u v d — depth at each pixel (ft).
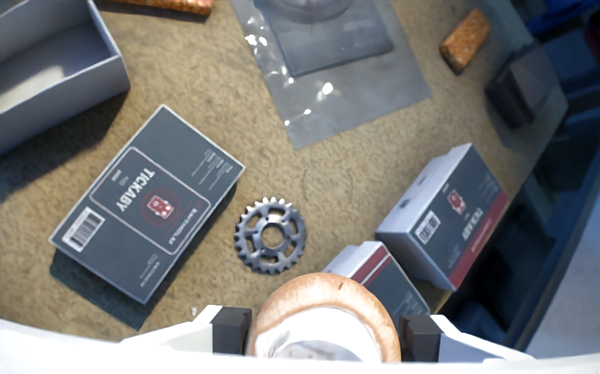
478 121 1.440
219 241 0.932
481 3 1.579
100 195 0.742
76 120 0.812
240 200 0.970
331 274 0.328
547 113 1.703
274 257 0.992
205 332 0.285
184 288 0.879
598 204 1.280
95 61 0.839
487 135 1.455
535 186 5.017
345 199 1.115
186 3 0.921
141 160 0.789
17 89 0.748
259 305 0.957
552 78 1.470
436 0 1.432
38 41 0.771
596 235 1.165
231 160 0.881
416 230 0.968
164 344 0.247
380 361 0.283
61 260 0.763
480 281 3.619
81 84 0.702
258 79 1.036
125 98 0.870
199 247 0.908
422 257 1.000
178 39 0.946
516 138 1.547
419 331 0.295
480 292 3.651
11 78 0.742
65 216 0.779
